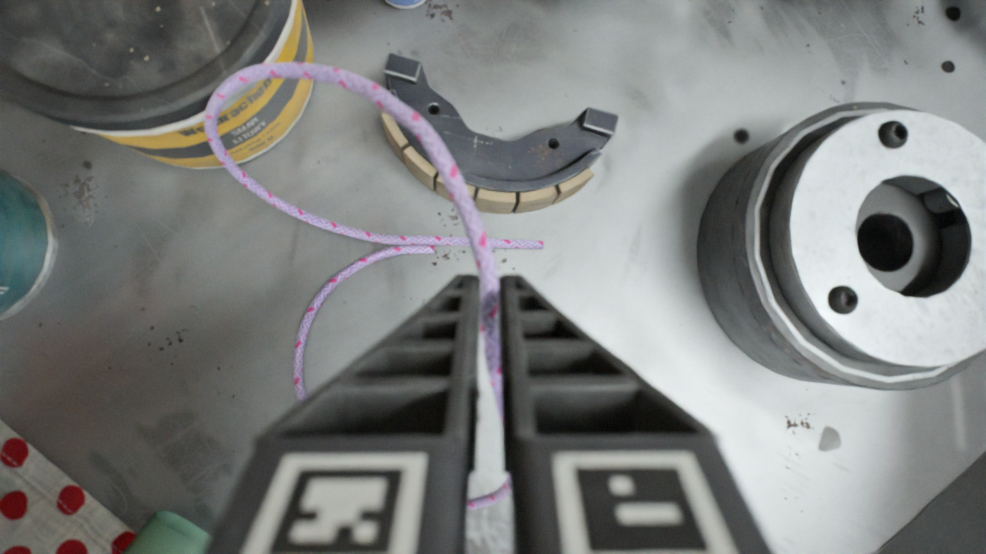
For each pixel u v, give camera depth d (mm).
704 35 279
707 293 261
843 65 284
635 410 84
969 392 272
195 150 220
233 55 180
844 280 210
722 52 279
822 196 213
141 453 238
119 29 179
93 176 248
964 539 1141
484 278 122
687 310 264
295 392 246
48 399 237
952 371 225
